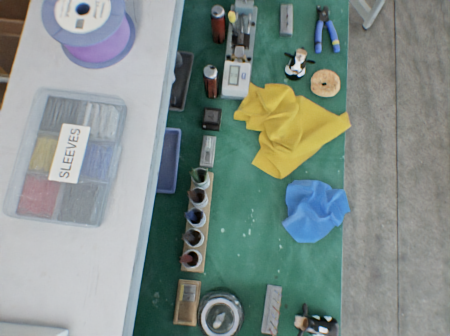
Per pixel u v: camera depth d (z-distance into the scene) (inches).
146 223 24.65
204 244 37.85
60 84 25.49
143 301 36.93
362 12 77.38
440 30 79.94
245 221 38.92
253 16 44.35
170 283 37.36
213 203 39.38
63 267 22.49
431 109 75.36
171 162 40.37
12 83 25.50
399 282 66.98
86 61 25.63
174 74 43.00
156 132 24.74
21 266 22.49
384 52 78.53
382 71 77.42
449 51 78.68
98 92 25.35
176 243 38.33
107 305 21.97
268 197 39.57
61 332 20.73
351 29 79.87
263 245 38.31
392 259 67.98
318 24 44.03
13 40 50.68
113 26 23.26
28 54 26.06
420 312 65.72
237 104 42.24
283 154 39.54
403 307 65.92
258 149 40.91
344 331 64.91
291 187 39.12
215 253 38.09
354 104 75.55
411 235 69.07
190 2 45.53
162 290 37.19
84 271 22.44
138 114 24.98
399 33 79.71
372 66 77.69
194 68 43.33
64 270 22.45
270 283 37.39
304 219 38.66
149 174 24.00
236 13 43.83
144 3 27.12
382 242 68.73
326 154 40.80
